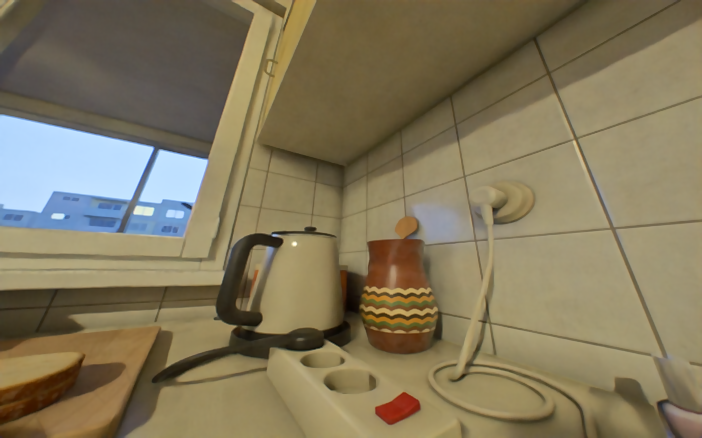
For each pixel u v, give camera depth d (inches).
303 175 29.17
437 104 19.86
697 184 8.01
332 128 23.46
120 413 6.12
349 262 25.91
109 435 5.77
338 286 14.84
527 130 13.16
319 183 30.09
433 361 11.07
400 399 5.40
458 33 13.83
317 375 6.88
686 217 8.05
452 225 15.85
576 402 7.59
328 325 12.96
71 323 15.80
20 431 5.36
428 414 5.11
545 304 10.71
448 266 15.38
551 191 11.53
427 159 19.34
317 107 20.40
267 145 27.79
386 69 16.40
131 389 7.29
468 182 15.58
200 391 8.18
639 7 10.35
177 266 21.27
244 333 12.56
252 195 25.00
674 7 9.45
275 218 25.57
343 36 14.10
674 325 7.75
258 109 30.84
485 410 6.99
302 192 28.35
